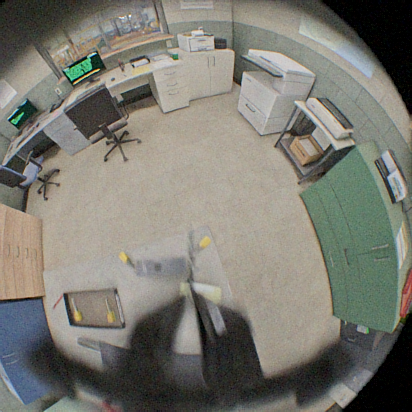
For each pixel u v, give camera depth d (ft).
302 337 2.521
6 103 3.769
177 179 5.130
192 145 5.449
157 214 4.901
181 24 3.304
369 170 1.054
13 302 3.367
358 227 1.638
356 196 1.605
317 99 2.045
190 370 1.010
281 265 3.569
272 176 4.421
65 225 5.632
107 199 5.507
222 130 5.409
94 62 3.959
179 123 5.968
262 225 4.069
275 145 4.604
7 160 4.979
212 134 5.436
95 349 1.265
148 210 5.010
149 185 5.290
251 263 3.833
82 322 1.485
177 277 1.473
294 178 4.197
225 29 3.426
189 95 5.960
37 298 4.924
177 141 5.655
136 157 5.824
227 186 4.679
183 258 1.227
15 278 3.620
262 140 4.909
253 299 3.493
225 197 4.588
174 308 0.242
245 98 4.459
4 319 2.584
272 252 3.761
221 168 4.913
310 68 1.861
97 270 1.672
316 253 3.302
